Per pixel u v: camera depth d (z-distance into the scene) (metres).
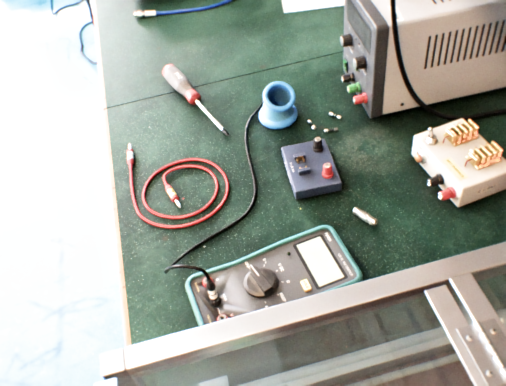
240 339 0.453
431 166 0.724
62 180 1.837
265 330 0.452
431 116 0.821
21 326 1.479
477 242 0.665
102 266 1.583
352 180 0.753
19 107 2.133
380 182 0.745
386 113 0.819
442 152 0.714
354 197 0.733
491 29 0.747
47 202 1.777
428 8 0.725
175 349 0.449
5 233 1.707
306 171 0.739
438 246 0.667
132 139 0.858
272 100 0.856
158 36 1.048
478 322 0.429
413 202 0.716
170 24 1.072
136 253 0.709
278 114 0.819
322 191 0.732
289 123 0.833
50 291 1.545
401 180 0.744
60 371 1.380
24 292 1.552
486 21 0.736
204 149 0.826
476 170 0.688
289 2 1.078
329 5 1.054
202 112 0.884
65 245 1.650
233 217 0.732
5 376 1.387
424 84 0.793
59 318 1.483
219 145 0.828
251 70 0.944
